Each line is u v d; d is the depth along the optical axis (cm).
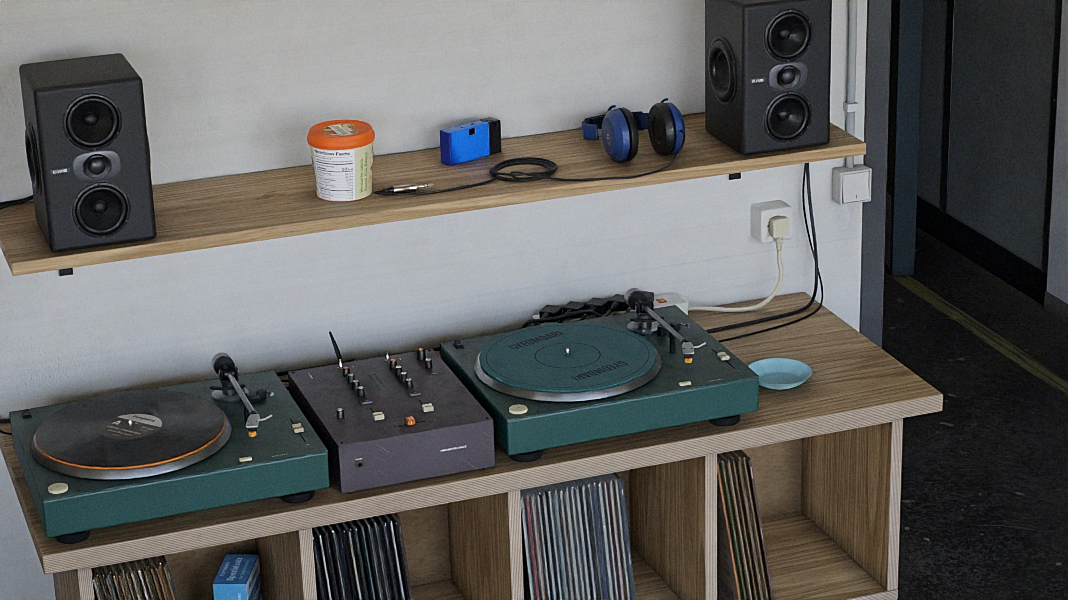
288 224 378.4
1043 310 673.1
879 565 420.3
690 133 418.8
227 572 397.4
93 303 403.8
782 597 417.7
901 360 641.4
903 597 515.3
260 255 411.4
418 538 422.9
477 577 410.6
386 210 383.5
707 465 396.6
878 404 400.1
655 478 420.7
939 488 565.9
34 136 364.8
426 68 410.4
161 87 395.1
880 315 459.8
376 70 407.3
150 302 407.3
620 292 438.8
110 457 361.9
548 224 428.9
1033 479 569.1
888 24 438.5
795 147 407.3
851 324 459.1
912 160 688.0
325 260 416.0
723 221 441.4
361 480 371.8
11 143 389.4
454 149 404.4
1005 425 599.2
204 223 379.9
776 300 447.5
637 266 438.2
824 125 407.6
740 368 393.1
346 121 393.0
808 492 445.3
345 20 402.3
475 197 388.4
